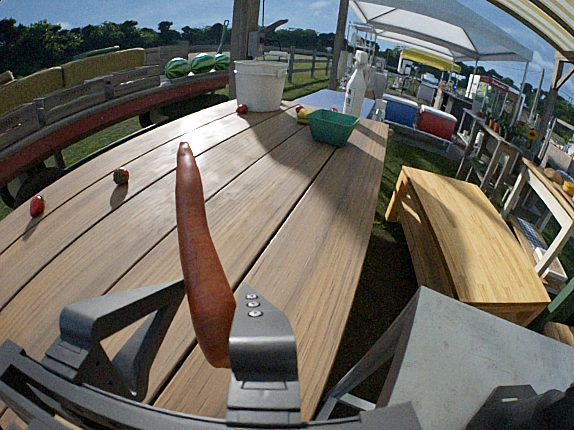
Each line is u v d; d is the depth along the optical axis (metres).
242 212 0.365
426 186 1.457
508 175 1.673
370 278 1.409
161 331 0.108
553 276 1.026
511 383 0.217
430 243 1.106
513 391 0.198
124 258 0.269
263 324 0.077
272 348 0.064
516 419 0.135
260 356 0.063
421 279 1.180
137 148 0.524
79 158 2.338
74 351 0.055
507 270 0.887
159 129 0.633
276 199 0.400
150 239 0.302
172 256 0.283
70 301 0.202
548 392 0.129
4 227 0.255
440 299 0.363
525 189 1.636
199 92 2.401
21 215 0.288
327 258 0.309
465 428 0.181
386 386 0.279
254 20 0.911
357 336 1.102
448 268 0.894
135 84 1.446
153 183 0.414
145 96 1.501
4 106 0.836
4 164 0.675
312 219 0.369
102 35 47.982
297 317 0.239
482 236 1.088
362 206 0.409
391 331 0.435
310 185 0.463
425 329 0.317
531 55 1.986
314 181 0.460
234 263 0.287
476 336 0.298
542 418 0.105
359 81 0.718
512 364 0.243
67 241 0.270
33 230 0.270
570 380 0.171
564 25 0.753
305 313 0.243
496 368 0.245
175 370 0.181
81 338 0.060
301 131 0.680
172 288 0.124
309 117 0.581
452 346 0.289
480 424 0.174
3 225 0.257
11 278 0.191
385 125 0.871
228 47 4.240
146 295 0.099
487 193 2.510
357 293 1.316
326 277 0.284
